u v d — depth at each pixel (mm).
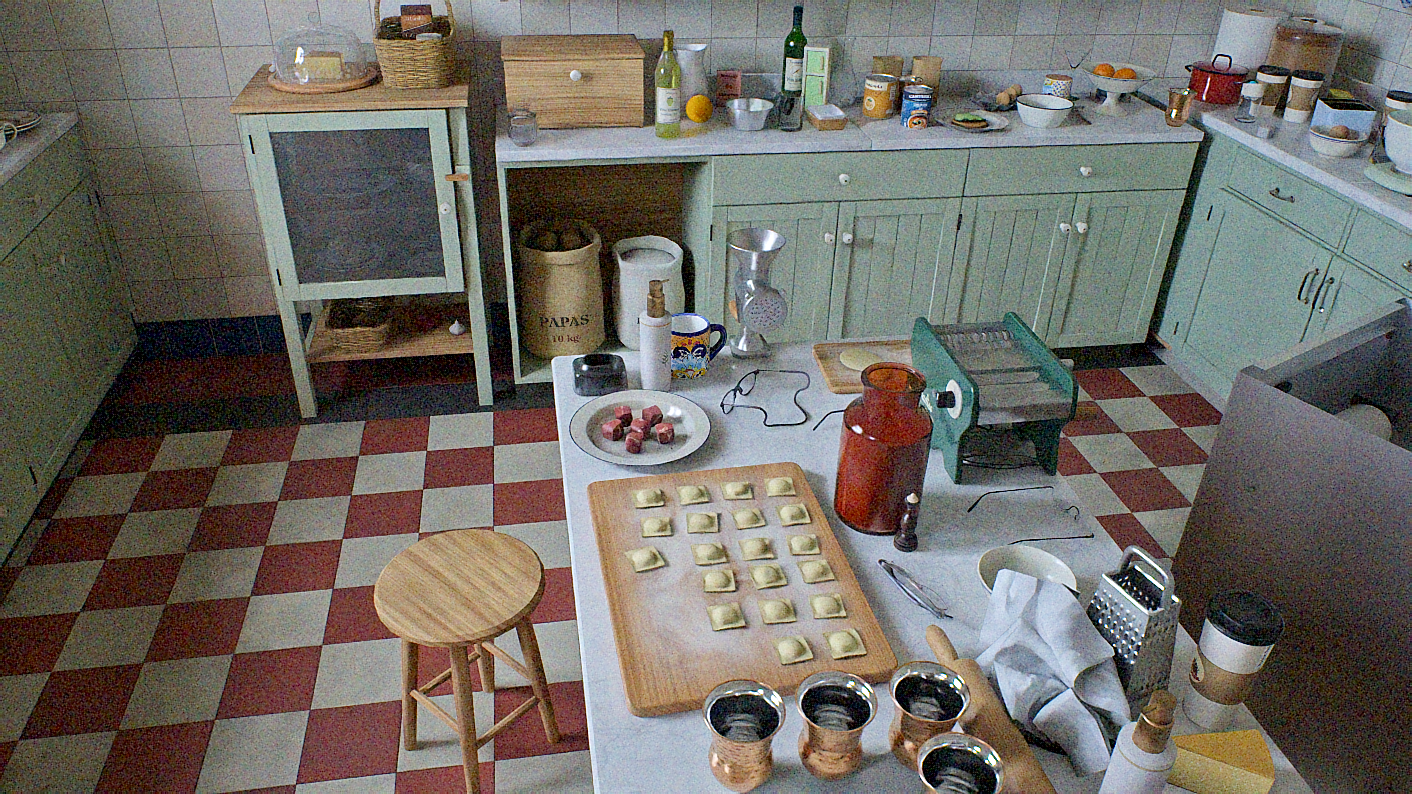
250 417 3256
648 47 3291
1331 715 1833
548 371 3332
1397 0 3278
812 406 1826
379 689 2309
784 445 1717
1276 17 3361
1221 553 1937
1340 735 1828
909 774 1153
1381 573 1687
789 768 1157
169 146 3191
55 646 2391
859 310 3363
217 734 2188
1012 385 1588
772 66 3393
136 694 2275
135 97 3099
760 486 1582
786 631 1315
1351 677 1781
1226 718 1205
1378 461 1642
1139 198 3320
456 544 2035
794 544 1454
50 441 2786
